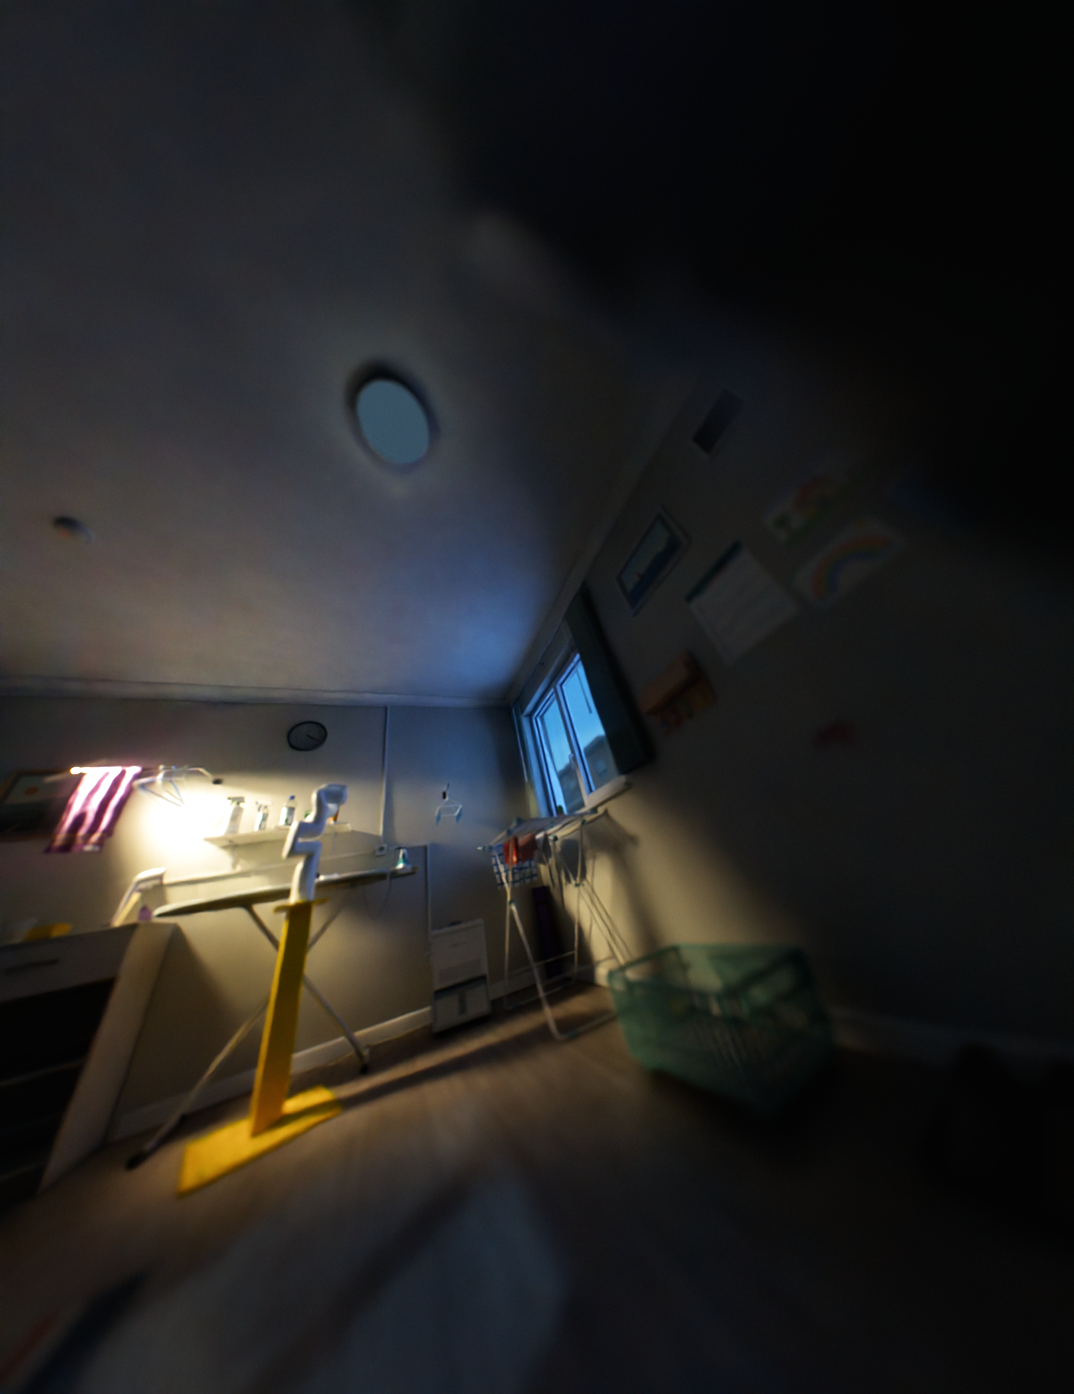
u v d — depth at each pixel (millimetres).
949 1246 467
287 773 2543
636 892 1760
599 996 1808
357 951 2132
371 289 1169
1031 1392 342
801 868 1060
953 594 790
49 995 1611
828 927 990
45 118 842
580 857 2127
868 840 914
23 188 908
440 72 217
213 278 1086
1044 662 676
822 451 99
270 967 1949
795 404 89
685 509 1549
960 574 781
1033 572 691
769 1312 446
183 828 2141
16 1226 1033
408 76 216
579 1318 487
